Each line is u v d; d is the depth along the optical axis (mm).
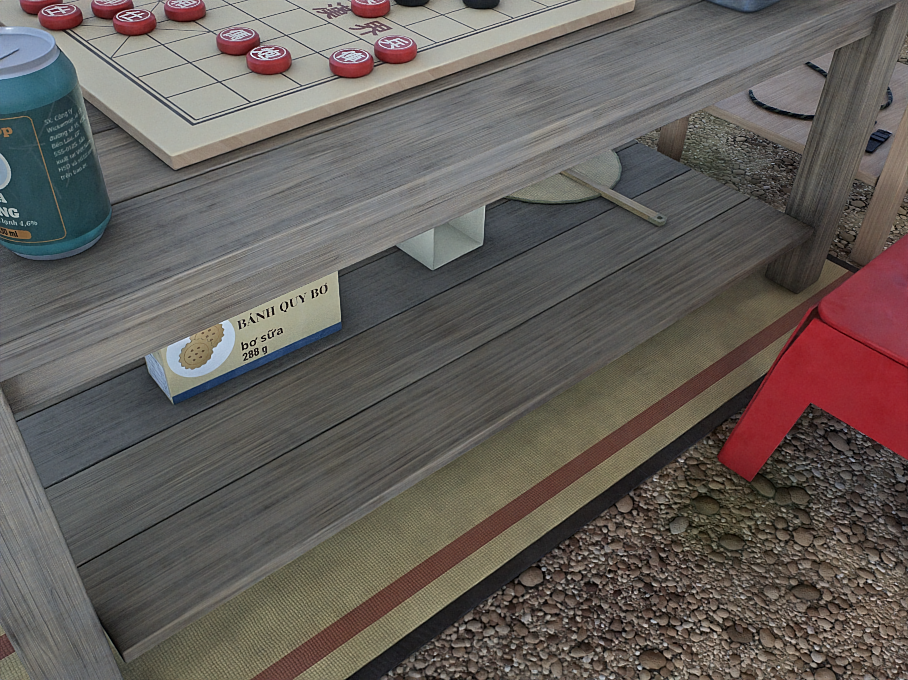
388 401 953
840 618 905
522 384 979
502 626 888
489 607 904
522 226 1217
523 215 1238
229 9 814
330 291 997
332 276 986
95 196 528
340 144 655
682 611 906
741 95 1496
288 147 649
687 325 1247
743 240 1206
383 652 859
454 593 909
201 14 793
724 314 1268
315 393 960
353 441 908
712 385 1155
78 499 843
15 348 483
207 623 876
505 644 873
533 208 1252
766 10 885
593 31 831
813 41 985
